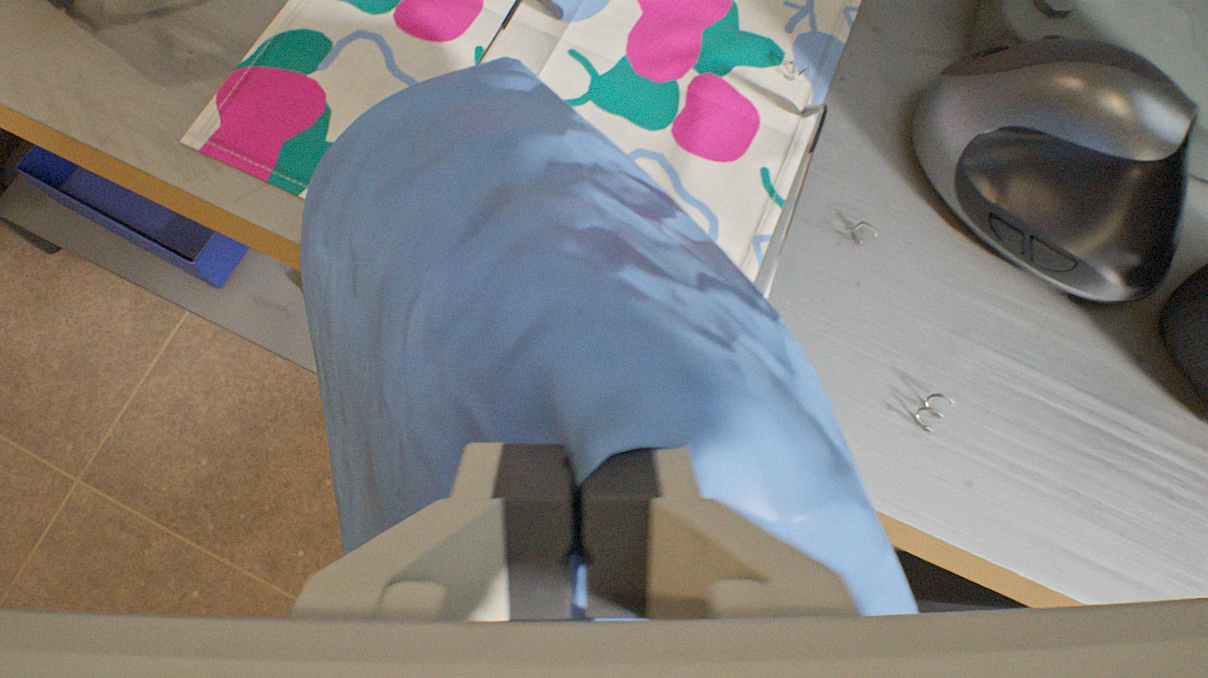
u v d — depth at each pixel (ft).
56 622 0.169
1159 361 0.894
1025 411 0.858
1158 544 0.813
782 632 0.170
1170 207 0.790
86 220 3.240
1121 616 0.171
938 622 0.172
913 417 0.845
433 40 0.972
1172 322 0.863
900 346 0.874
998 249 0.900
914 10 1.059
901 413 0.846
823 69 1.002
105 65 0.930
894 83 1.009
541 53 0.977
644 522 0.285
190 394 3.558
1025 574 0.792
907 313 0.890
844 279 0.899
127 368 3.577
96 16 0.955
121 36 0.947
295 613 0.209
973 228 0.910
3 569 3.214
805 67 1.001
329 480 3.470
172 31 0.955
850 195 0.941
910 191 0.950
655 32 1.002
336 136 0.912
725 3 1.030
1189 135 0.745
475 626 0.173
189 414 3.525
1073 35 0.940
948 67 0.923
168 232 3.235
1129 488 0.834
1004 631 0.167
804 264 0.902
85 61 0.930
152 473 3.416
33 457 3.395
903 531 0.836
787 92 0.984
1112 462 0.843
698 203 0.916
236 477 3.441
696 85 0.977
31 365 3.543
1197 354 0.831
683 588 0.269
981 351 0.880
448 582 0.255
